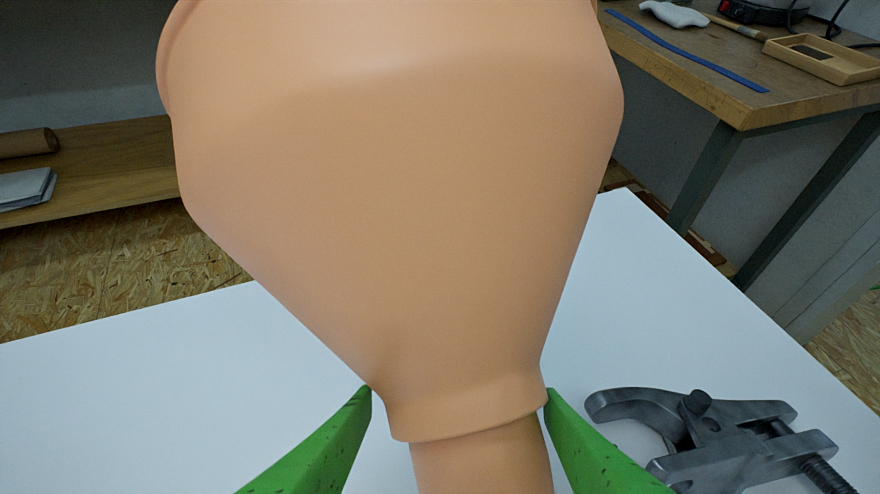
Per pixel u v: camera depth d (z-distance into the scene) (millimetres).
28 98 1584
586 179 117
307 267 106
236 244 116
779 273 1161
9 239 1537
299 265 107
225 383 372
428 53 85
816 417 364
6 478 316
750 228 1210
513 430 119
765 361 400
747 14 892
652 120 1451
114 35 1544
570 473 107
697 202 812
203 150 100
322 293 109
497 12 91
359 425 125
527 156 99
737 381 385
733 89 690
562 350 403
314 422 350
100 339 398
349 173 92
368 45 85
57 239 1543
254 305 429
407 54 85
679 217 846
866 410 369
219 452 332
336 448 101
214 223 116
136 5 1508
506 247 104
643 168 1535
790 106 673
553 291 122
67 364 380
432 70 86
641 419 344
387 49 85
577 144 108
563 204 111
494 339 112
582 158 111
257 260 115
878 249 942
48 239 1542
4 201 1304
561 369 389
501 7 92
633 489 76
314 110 88
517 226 104
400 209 95
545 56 94
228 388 368
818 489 325
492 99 91
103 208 1357
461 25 88
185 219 1632
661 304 443
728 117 687
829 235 1029
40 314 1321
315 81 86
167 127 1675
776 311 1192
